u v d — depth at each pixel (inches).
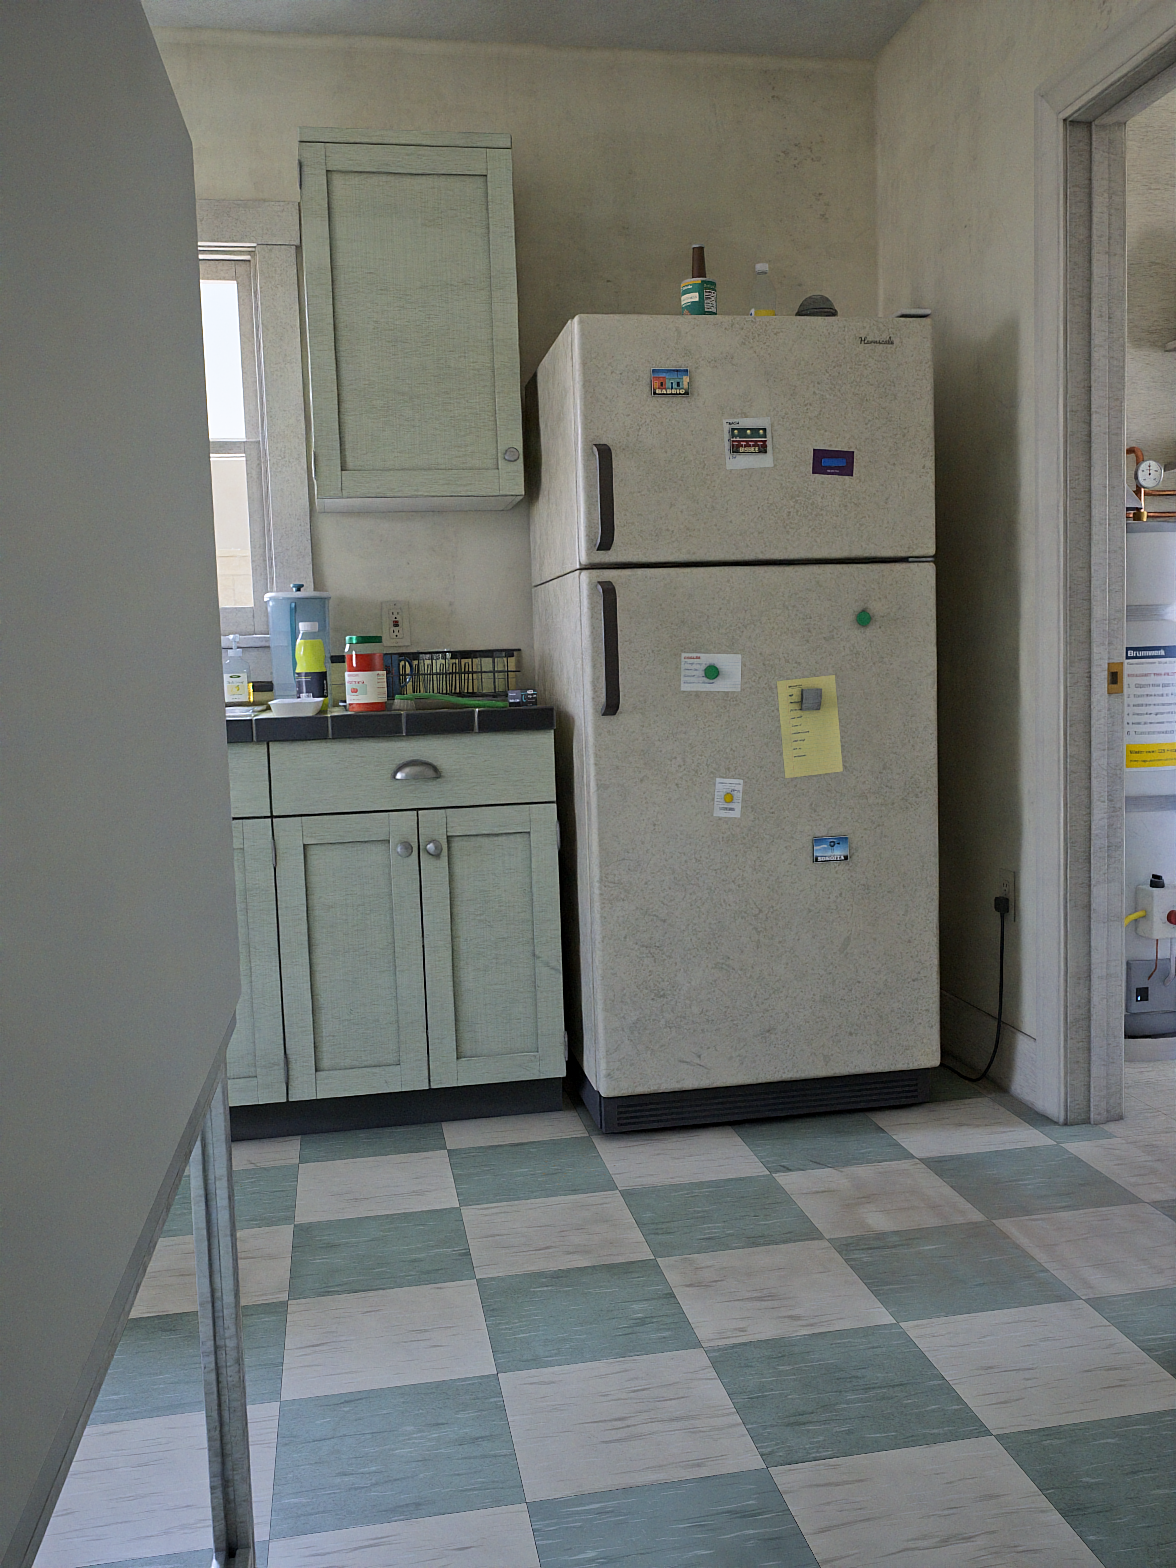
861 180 140.14
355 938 112.86
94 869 25.53
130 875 29.02
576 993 120.01
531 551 133.74
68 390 25.24
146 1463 68.89
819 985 112.83
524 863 114.89
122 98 32.62
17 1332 19.14
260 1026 111.75
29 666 21.51
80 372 26.37
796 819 111.22
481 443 123.36
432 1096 118.07
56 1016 22.17
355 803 111.60
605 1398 73.45
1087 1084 112.38
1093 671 108.86
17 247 22.00
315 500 133.04
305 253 118.91
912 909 113.75
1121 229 106.51
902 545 110.85
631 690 107.81
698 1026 111.22
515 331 122.74
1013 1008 120.82
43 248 23.79
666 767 108.87
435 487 122.65
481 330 122.50
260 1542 62.37
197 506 42.92
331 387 120.27
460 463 123.17
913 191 132.70
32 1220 20.18
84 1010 24.17
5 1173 18.93
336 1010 113.09
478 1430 70.81
